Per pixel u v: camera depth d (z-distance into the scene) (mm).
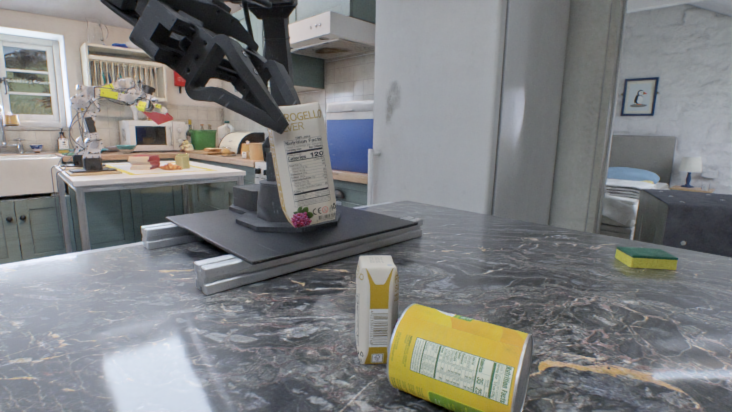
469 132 1303
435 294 550
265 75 366
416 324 317
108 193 2916
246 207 851
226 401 321
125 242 3041
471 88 1278
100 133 3301
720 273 651
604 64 1542
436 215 1095
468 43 1266
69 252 2613
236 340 417
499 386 268
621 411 315
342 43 2230
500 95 1274
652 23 4487
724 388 343
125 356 381
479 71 1250
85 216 1809
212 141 3526
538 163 1561
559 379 358
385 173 1603
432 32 1360
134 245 763
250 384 344
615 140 4866
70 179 1815
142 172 2163
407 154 1507
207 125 3952
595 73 1567
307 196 320
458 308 507
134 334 423
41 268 615
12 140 2893
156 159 2421
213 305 501
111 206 2943
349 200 1872
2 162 2440
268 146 759
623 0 1501
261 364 375
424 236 866
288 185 317
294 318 471
